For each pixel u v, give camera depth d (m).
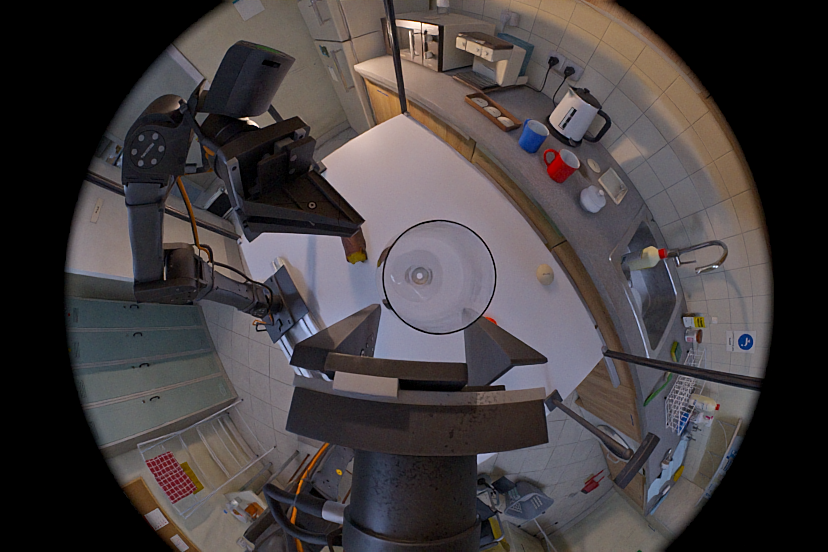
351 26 0.356
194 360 1.123
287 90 0.813
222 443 1.105
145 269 0.097
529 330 0.554
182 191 0.112
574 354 0.539
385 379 0.064
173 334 0.989
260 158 0.094
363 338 0.119
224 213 1.443
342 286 0.589
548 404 0.521
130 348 0.438
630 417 0.580
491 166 0.657
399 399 0.064
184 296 0.181
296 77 0.752
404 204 0.598
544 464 1.250
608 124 0.330
